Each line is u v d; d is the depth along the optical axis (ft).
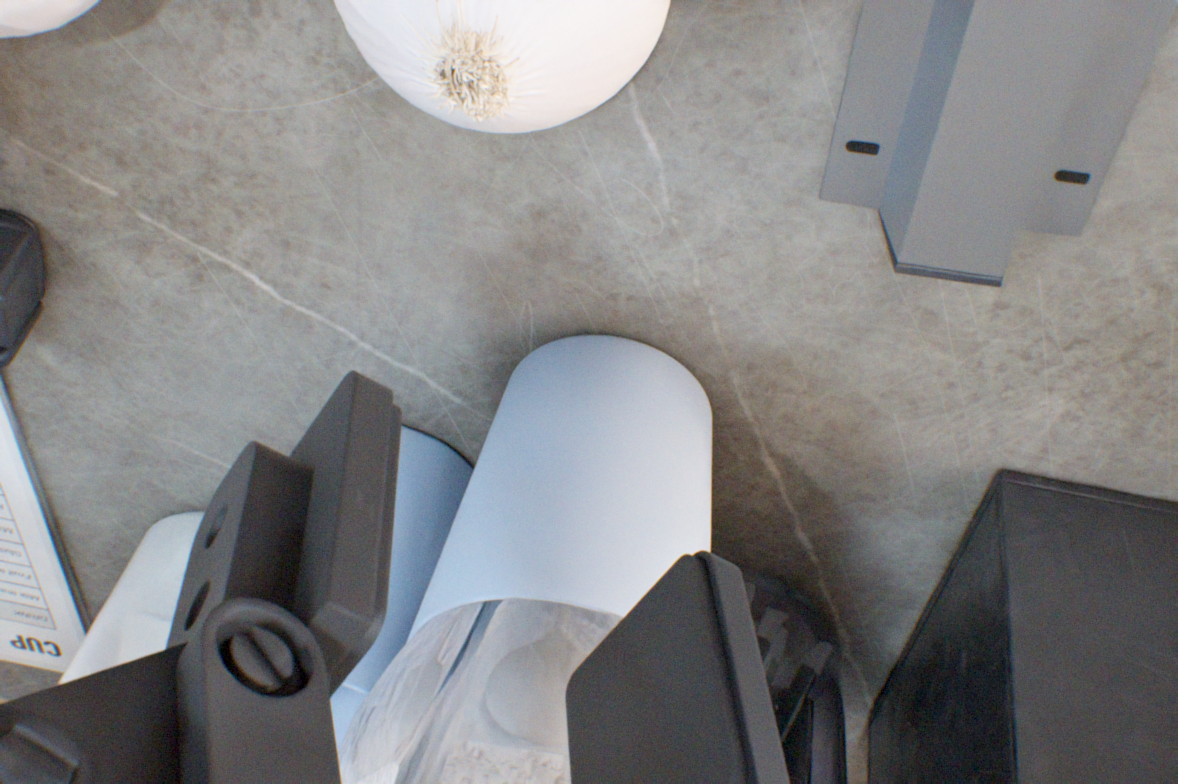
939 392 1.547
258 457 0.475
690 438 1.503
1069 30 1.099
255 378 1.731
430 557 1.628
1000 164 1.205
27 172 1.530
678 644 0.543
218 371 1.733
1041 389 1.517
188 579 0.478
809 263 1.438
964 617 1.645
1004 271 1.403
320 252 1.546
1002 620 1.492
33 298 1.612
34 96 1.445
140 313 1.675
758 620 1.945
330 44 1.333
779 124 1.315
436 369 1.661
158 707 0.373
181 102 1.418
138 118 1.444
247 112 1.413
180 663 0.383
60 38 1.383
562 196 1.426
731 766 0.477
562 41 1.017
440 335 1.615
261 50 1.352
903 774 1.798
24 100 1.452
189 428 1.832
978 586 1.610
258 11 1.318
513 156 1.398
